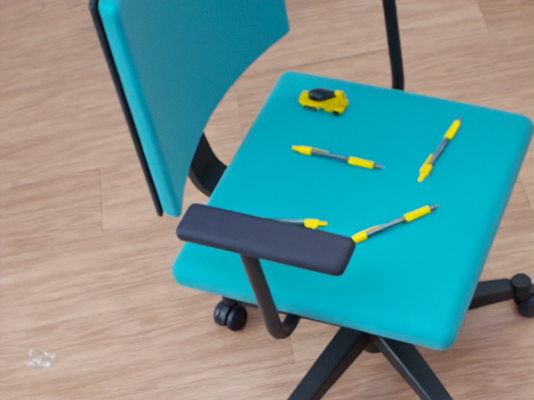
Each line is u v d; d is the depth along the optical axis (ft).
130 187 7.540
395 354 6.118
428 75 7.766
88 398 6.681
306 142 5.608
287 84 5.850
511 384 6.377
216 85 5.284
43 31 8.582
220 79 5.301
